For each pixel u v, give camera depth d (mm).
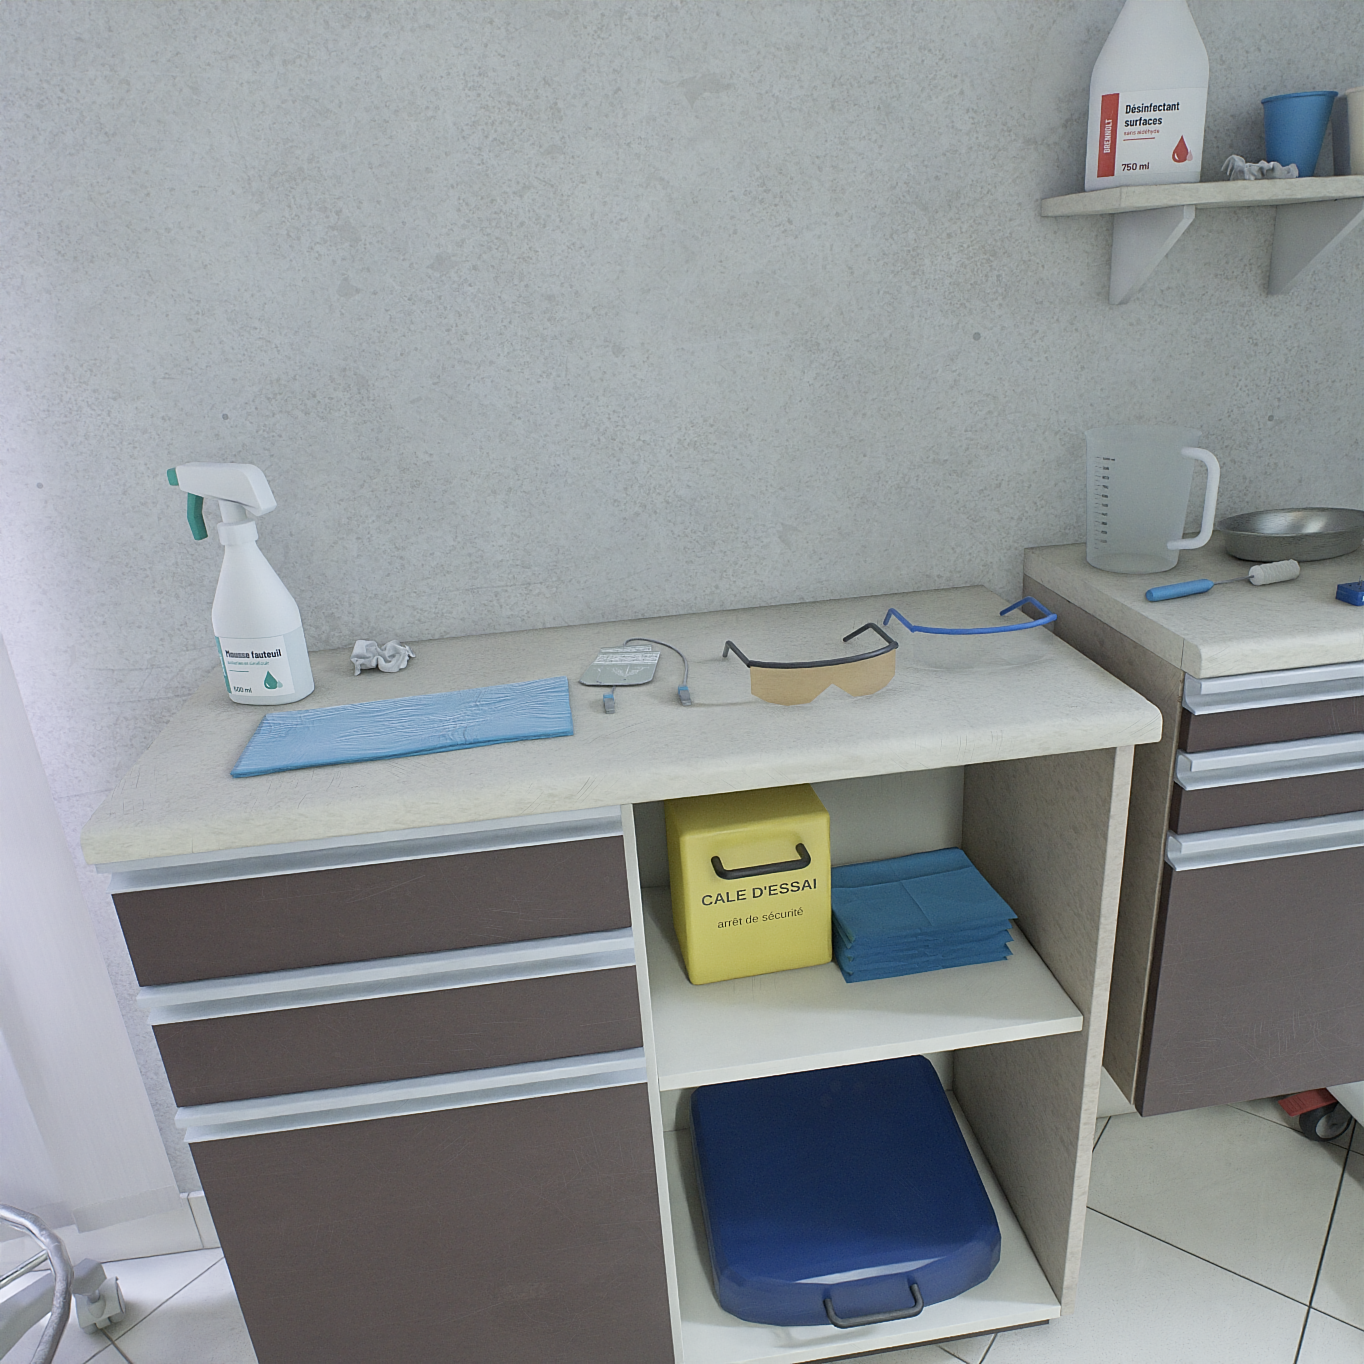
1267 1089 1113
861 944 1118
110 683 1169
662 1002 1123
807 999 1112
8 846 1140
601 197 1059
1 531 1098
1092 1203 1433
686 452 1160
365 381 1093
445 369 1098
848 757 864
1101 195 990
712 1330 1193
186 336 1056
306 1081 933
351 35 983
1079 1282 1323
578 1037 952
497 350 1098
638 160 1052
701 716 940
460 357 1096
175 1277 1413
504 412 1121
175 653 1167
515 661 1108
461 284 1072
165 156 998
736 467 1172
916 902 1169
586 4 998
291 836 827
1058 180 1108
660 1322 1092
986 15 1044
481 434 1126
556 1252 1040
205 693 1078
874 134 1070
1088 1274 1333
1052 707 909
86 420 1071
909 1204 1232
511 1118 975
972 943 1137
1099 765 974
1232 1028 1075
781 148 1064
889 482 1200
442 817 838
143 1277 1415
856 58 1043
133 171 999
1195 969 1041
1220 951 1037
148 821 817
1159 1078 1087
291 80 990
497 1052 947
